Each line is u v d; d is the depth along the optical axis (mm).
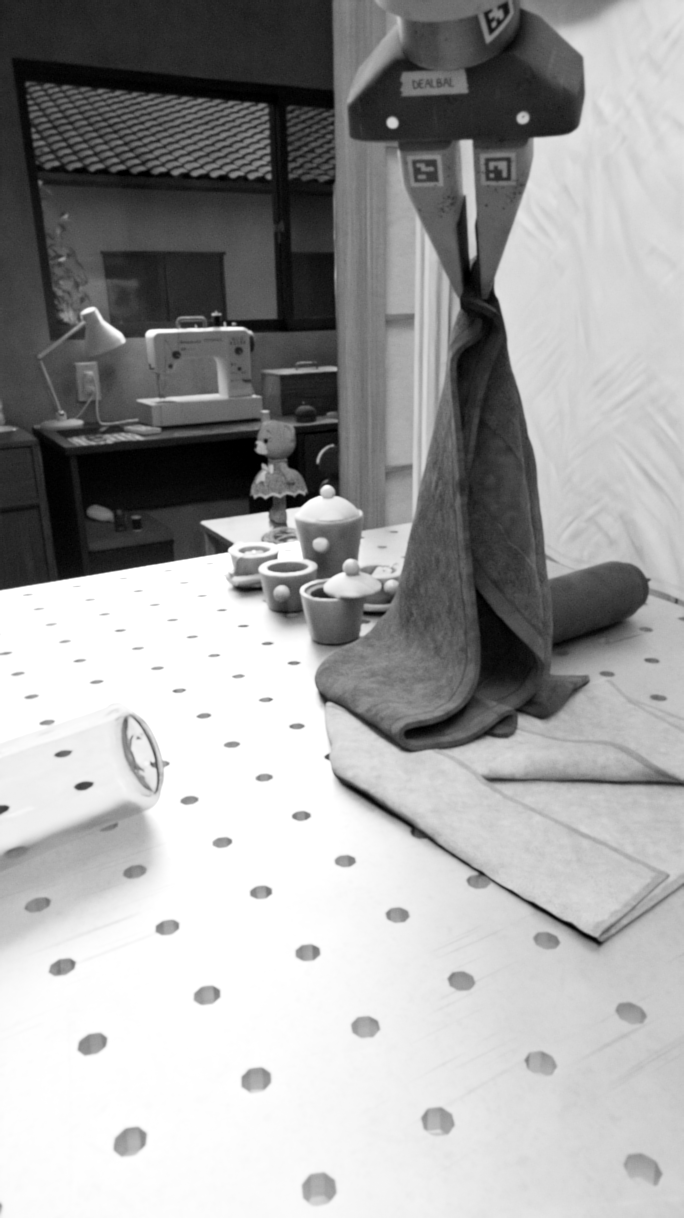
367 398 1209
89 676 714
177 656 750
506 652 617
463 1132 325
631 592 777
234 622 824
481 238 498
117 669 726
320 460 1649
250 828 508
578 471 929
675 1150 318
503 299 994
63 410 2941
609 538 919
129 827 511
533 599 573
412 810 503
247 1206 301
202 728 625
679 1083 343
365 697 607
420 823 496
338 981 395
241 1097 340
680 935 420
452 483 564
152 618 838
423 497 611
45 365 2873
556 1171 311
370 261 1147
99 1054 361
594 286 868
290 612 847
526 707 606
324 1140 323
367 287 1158
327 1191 314
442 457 577
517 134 434
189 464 3143
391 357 1222
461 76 414
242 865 475
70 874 471
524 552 566
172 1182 309
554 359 950
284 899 448
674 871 462
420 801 509
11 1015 381
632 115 798
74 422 2830
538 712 604
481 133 437
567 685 620
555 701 610
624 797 528
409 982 394
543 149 900
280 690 682
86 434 2694
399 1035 366
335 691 634
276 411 3081
